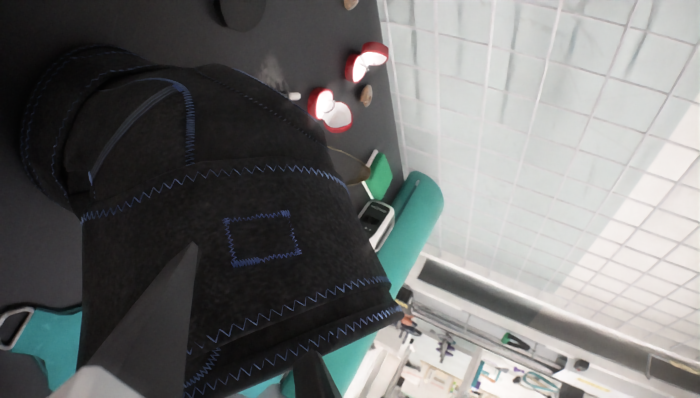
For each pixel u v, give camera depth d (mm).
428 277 2135
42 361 294
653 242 995
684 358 1265
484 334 1787
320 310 158
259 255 157
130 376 50
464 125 1004
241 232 159
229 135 183
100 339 146
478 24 747
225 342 134
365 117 717
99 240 162
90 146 193
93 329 151
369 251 209
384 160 793
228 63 393
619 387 1513
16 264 257
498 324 1665
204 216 157
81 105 207
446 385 5056
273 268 156
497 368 2529
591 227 1080
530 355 1710
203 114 186
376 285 191
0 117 223
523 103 850
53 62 242
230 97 198
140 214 158
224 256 150
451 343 2831
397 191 1024
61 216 282
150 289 93
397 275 931
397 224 960
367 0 590
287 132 204
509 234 1337
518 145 965
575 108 790
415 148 1196
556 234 1196
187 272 95
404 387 6214
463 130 1022
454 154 1124
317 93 536
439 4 753
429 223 1028
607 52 658
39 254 273
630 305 1325
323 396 115
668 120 697
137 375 51
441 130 1066
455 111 880
